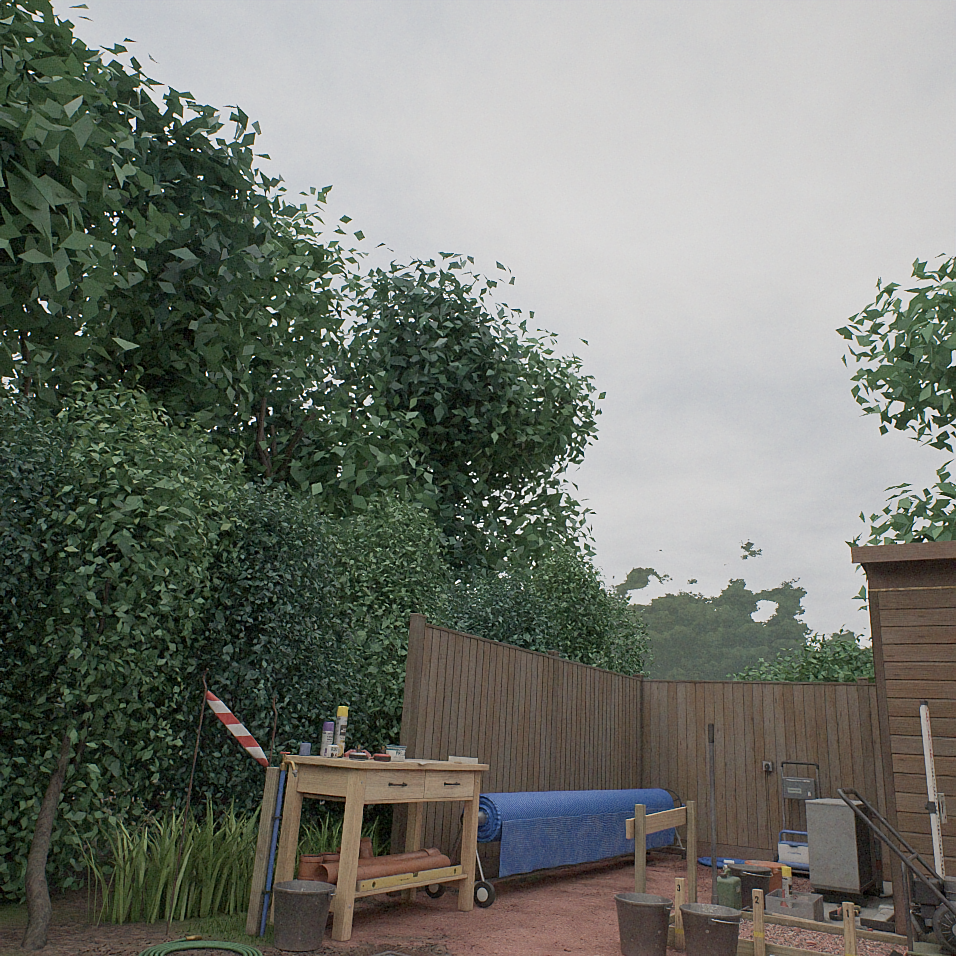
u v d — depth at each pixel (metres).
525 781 7.001
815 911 5.330
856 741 8.140
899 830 5.385
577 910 5.345
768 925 4.940
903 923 5.228
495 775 6.613
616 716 8.757
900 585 5.810
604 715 8.502
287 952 3.884
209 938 4.049
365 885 4.373
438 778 4.980
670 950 4.402
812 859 6.341
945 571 5.688
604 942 4.501
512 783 6.816
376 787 4.492
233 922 4.331
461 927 4.637
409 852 5.070
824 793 8.155
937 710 5.470
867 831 6.689
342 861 4.270
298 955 3.849
